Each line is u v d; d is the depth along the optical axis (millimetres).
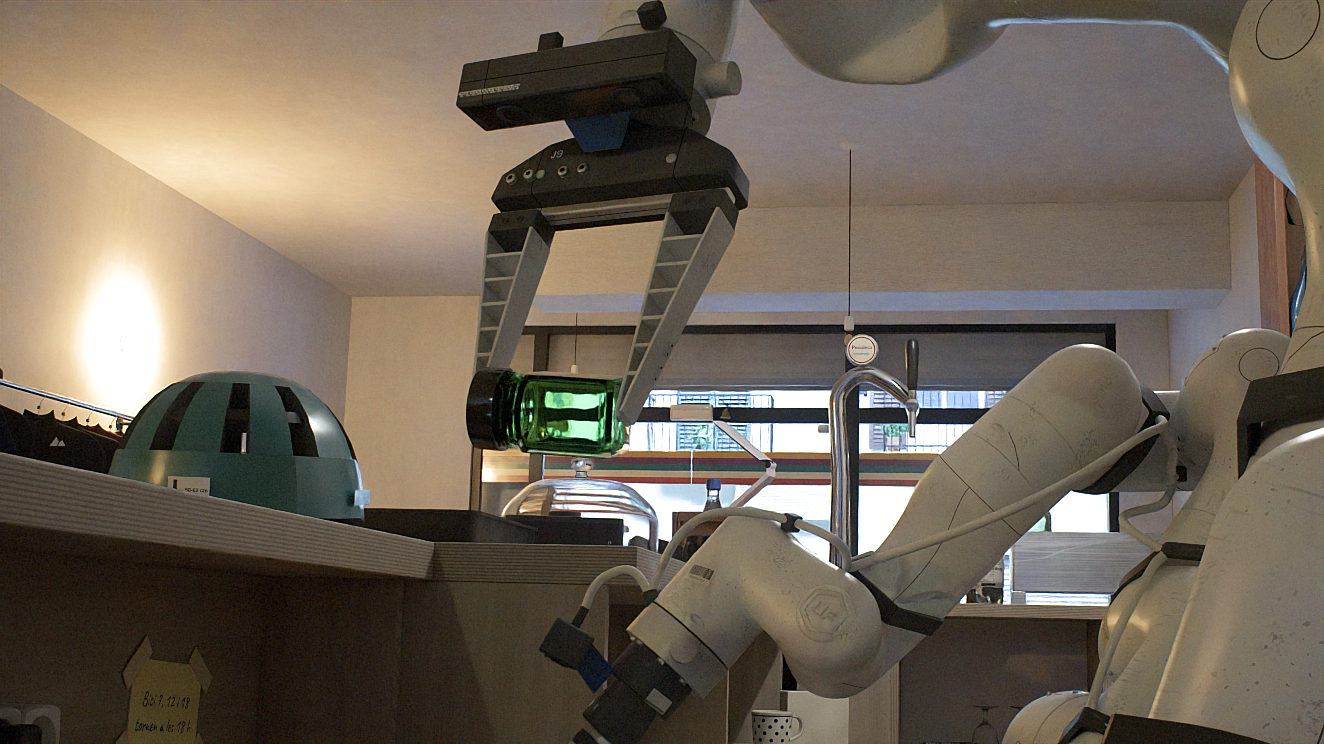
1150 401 1172
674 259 786
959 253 7715
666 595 1123
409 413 10142
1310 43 544
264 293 8970
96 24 5710
